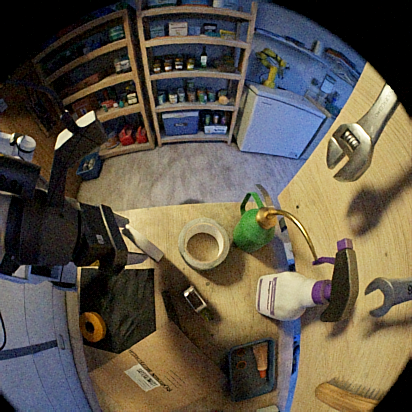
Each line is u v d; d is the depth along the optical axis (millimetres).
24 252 79
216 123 1459
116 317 286
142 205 1388
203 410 209
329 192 172
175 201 1401
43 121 601
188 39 446
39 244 93
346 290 96
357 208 120
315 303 143
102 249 167
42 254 99
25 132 470
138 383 231
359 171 71
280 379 232
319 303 136
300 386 173
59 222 112
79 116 1026
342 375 86
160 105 1137
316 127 1059
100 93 1000
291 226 295
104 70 643
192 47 668
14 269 249
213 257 334
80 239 147
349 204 134
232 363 255
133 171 1527
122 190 1447
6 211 59
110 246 178
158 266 326
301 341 228
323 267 198
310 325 212
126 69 631
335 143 90
